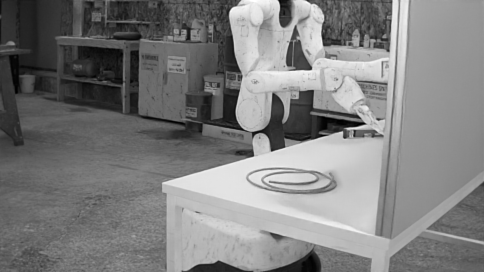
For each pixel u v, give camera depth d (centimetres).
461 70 169.9
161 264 314.3
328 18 639.1
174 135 643.5
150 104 725.1
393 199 140.2
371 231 147.3
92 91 868.6
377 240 144.0
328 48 560.9
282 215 159.0
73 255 318.1
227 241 259.7
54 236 343.2
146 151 566.0
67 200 410.6
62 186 442.4
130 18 819.1
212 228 266.6
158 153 560.2
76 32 884.6
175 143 605.2
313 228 154.0
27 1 961.1
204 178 189.4
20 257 309.4
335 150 236.1
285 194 175.9
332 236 151.1
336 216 157.9
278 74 239.6
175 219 183.3
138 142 602.7
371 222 153.9
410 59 134.7
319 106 574.7
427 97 147.7
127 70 758.7
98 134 632.9
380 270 145.6
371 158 224.9
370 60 536.6
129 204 409.9
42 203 400.7
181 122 719.4
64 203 403.8
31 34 963.5
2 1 947.4
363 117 226.8
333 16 635.2
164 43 698.6
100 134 633.3
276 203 167.2
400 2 133.5
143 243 341.9
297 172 199.4
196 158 547.4
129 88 766.1
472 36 175.7
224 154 567.1
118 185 452.9
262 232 261.2
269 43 257.8
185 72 684.6
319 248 345.6
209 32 706.7
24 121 688.6
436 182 164.3
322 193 178.2
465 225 389.3
